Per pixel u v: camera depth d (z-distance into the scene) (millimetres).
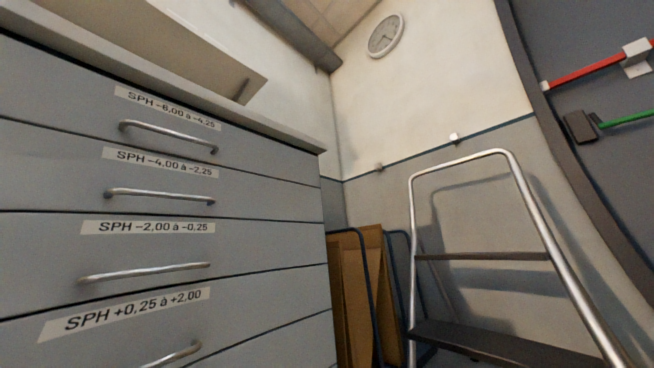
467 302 1168
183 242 398
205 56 996
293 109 1682
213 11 1391
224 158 498
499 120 1196
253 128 600
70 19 875
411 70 1598
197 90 477
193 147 456
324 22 2028
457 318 1081
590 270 946
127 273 314
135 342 332
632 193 1049
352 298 1053
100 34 915
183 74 1080
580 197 975
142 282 350
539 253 708
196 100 486
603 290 925
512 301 1063
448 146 1338
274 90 1586
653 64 1092
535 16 1364
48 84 349
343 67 2114
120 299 331
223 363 397
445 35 1476
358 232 994
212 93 501
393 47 1736
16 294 285
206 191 450
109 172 358
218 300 413
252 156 554
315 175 710
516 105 1163
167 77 442
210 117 503
